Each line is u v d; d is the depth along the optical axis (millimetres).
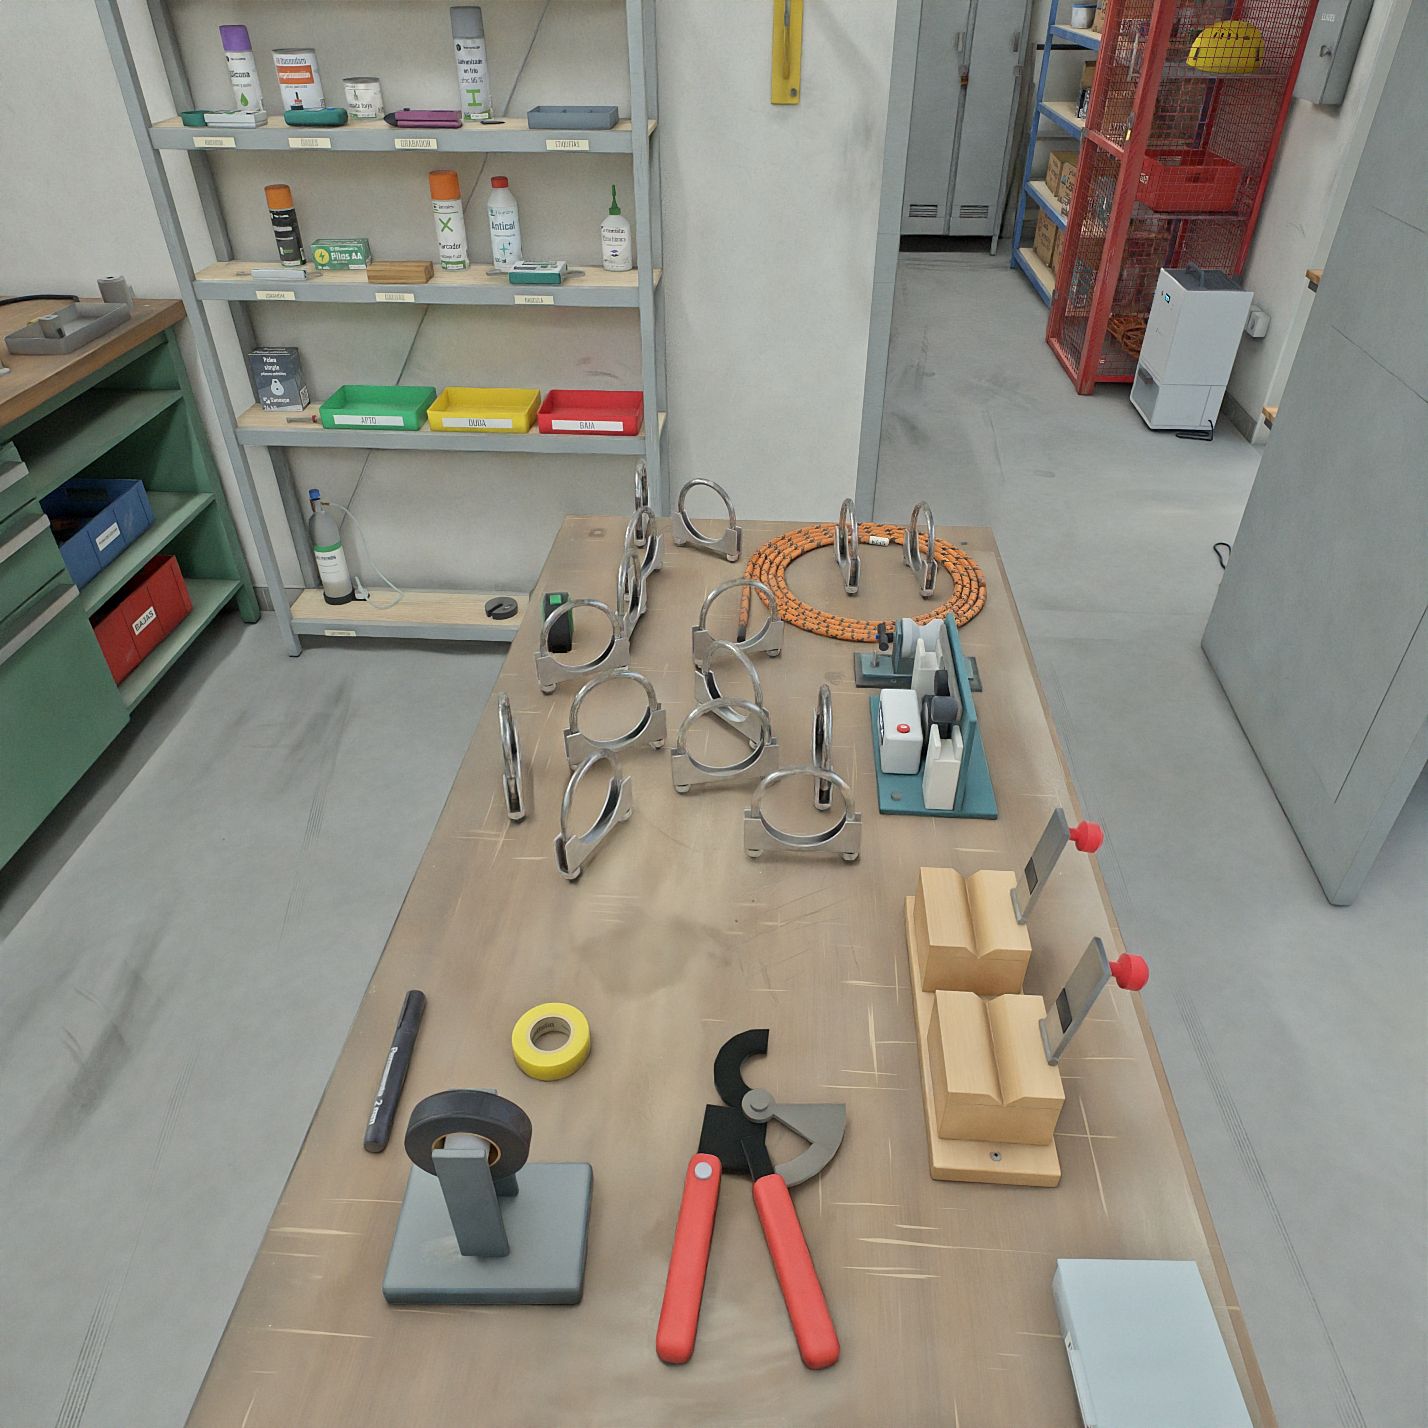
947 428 4242
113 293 2419
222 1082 1816
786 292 2458
